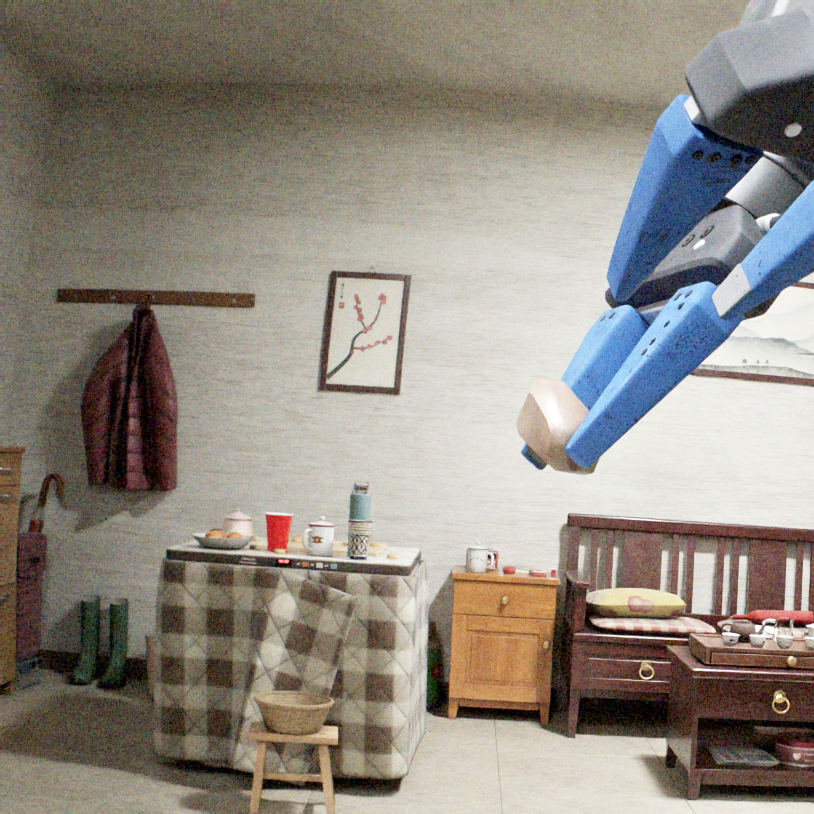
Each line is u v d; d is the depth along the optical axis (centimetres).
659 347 53.1
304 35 459.7
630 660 509.0
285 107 526.1
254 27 445.3
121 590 521.4
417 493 550.3
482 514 557.1
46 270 504.0
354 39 468.3
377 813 366.1
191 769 385.0
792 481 586.9
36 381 506.3
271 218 528.3
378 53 487.9
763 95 39.6
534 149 553.1
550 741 497.3
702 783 423.2
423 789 401.3
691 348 53.5
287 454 536.4
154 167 513.5
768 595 576.3
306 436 537.9
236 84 519.8
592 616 535.7
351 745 382.8
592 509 567.8
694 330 53.3
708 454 577.9
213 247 523.0
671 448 574.1
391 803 379.4
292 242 531.3
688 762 423.9
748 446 581.7
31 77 459.1
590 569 559.2
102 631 519.9
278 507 536.6
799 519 588.6
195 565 369.9
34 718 416.9
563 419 54.2
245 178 524.2
